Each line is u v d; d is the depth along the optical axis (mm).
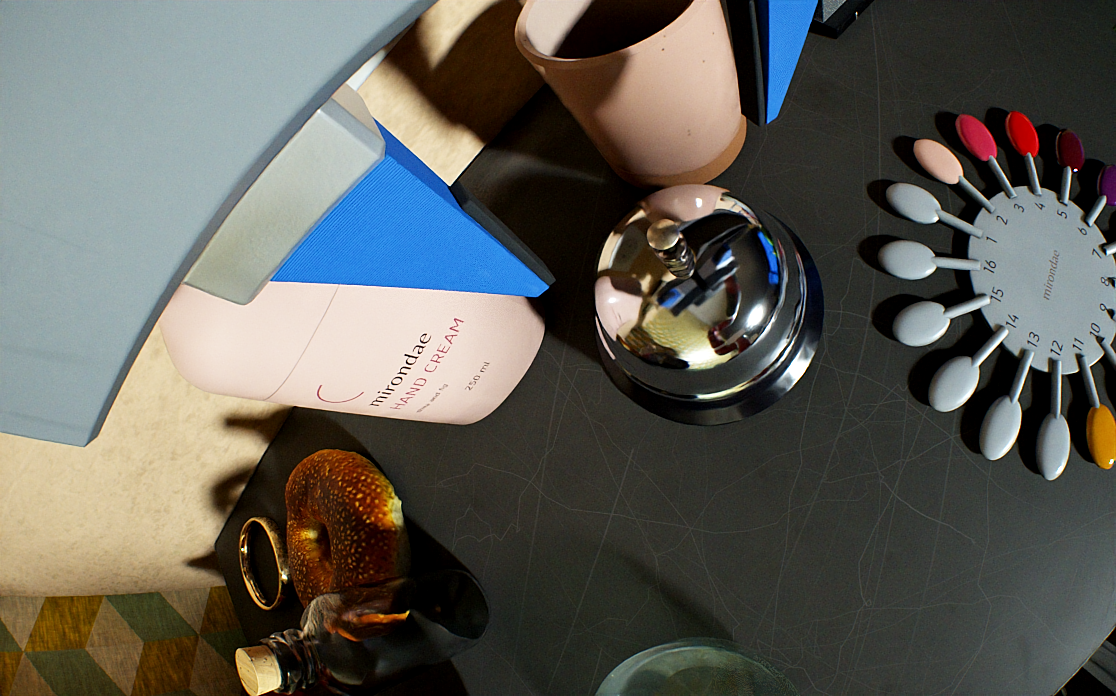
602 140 145
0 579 161
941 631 89
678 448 148
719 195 117
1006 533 85
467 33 174
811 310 130
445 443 198
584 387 170
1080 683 332
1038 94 91
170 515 256
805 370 130
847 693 99
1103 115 73
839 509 117
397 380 134
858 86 133
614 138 139
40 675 154
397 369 131
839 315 129
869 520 111
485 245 70
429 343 134
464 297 138
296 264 52
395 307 118
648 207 125
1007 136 98
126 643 238
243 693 287
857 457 118
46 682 154
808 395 130
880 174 126
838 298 130
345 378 119
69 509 187
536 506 170
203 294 82
